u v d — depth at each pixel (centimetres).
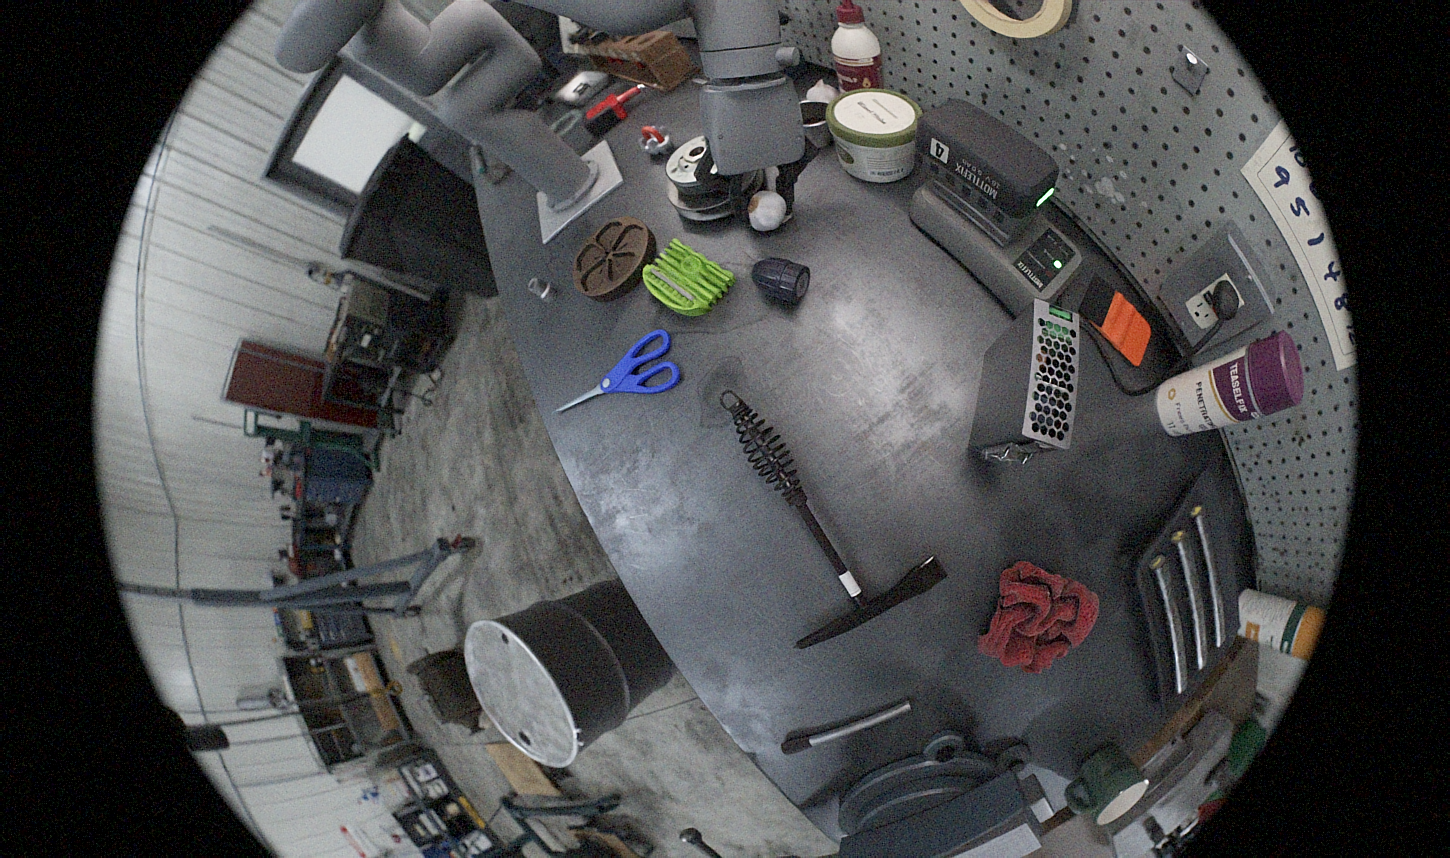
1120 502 21.5
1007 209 21.1
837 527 32.5
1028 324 19.0
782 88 23.7
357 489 251.8
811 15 29.6
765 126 27.1
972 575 27.0
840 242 36.7
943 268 32.1
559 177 48.2
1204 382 12.4
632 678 82.8
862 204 36.3
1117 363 23.3
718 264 41.7
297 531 227.0
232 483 134.6
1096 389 24.3
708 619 35.3
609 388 42.8
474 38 19.3
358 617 255.2
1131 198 15.3
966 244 28.0
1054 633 20.8
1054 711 19.1
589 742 62.9
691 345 41.1
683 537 37.8
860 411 33.5
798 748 27.5
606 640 83.1
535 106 77.0
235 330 92.1
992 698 22.9
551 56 86.2
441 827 116.1
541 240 56.6
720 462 37.7
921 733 24.8
